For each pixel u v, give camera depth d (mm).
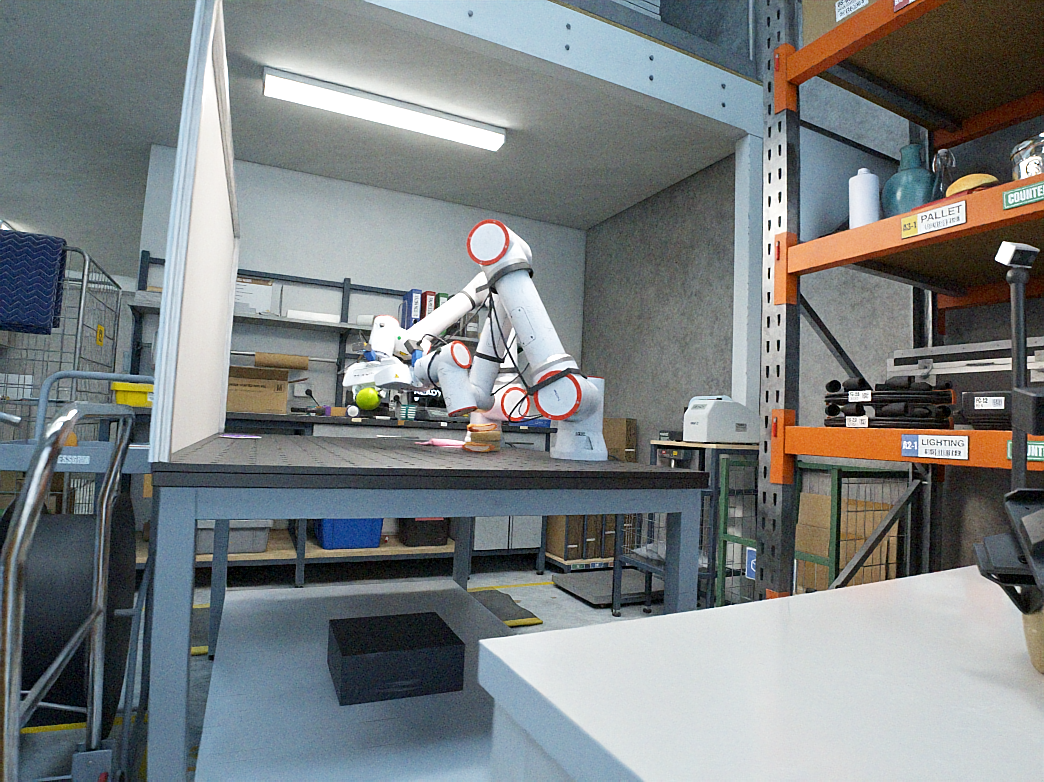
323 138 3278
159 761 806
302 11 2219
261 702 1315
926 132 2113
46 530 1242
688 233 3539
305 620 1882
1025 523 384
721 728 327
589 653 435
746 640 474
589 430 1490
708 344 3324
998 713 346
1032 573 382
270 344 3639
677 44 2804
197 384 1325
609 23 2624
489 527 3430
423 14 2247
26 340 6645
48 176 3901
